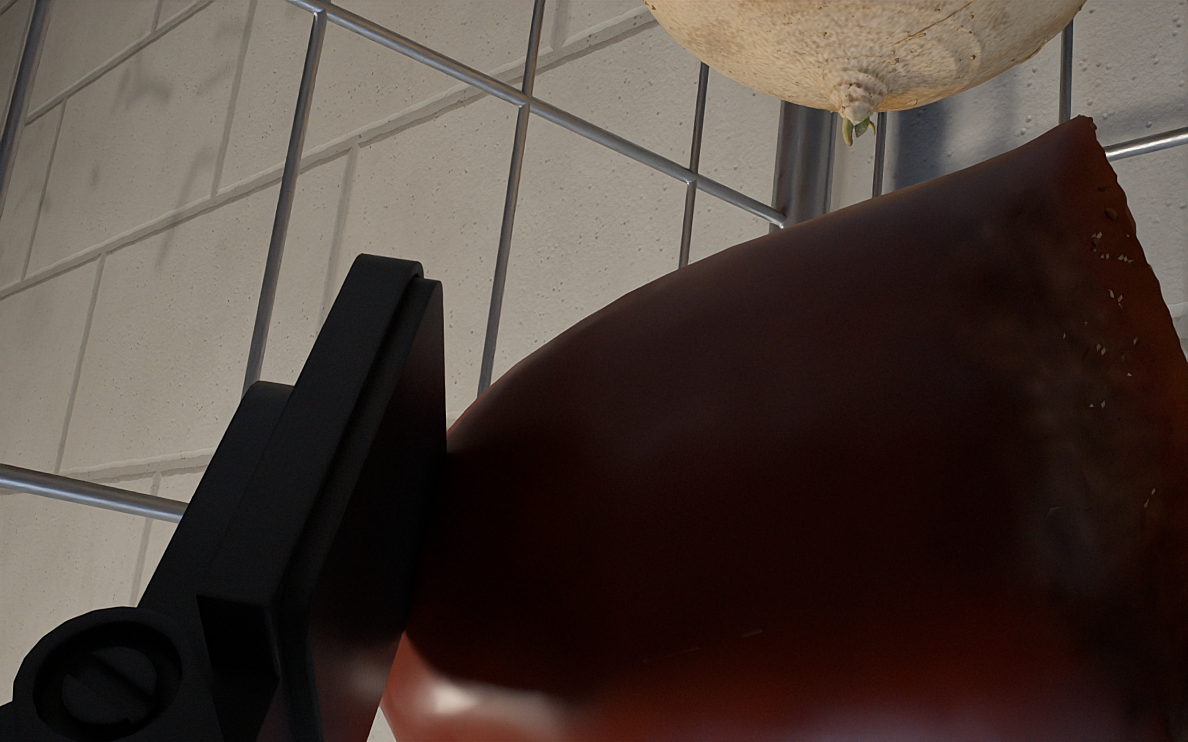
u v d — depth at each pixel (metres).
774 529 0.109
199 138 1.115
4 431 1.286
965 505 0.104
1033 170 0.116
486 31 0.827
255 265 0.977
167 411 1.025
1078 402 0.105
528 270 0.732
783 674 0.109
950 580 0.105
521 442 0.126
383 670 0.125
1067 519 0.102
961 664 0.106
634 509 0.115
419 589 0.131
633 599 0.113
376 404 0.111
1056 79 0.515
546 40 0.776
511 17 0.810
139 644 0.097
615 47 0.726
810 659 0.108
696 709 0.112
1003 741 0.109
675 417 0.117
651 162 0.492
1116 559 0.103
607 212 0.695
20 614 1.140
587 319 0.136
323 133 0.952
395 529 0.121
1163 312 0.110
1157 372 0.109
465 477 0.132
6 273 1.407
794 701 0.110
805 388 0.113
